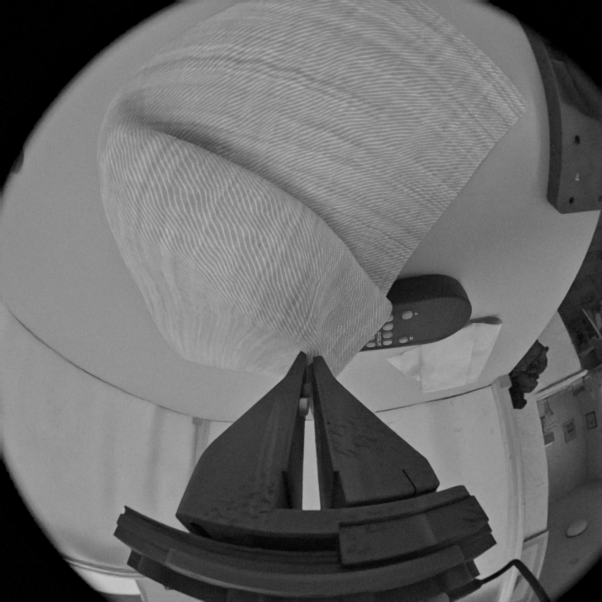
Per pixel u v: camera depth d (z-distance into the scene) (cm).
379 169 7.6
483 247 11.0
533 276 12.7
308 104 5.2
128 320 15.8
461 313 13.0
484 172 7.1
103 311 14.2
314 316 8.8
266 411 5.7
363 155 7.1
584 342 182.0
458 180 7.5
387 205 9.1
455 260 12.0
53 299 11.0
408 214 9.3
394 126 5.9
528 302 15.6
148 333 17.9
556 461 182.3
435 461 38.4
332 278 9.2
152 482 41.5
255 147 6.5
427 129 5.7
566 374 68.2
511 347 24.0
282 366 14.0
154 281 7.9
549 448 203.0
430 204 8.7
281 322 8.6
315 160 7.3
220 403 42.1
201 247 6.0
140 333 17.8
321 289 8.8
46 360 20.8
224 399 38.7
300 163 7.4
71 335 17.9
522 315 17.4
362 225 9.9
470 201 8.6
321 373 8.2
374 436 5.0
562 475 160.1
